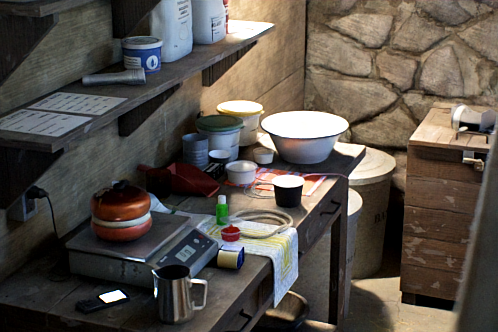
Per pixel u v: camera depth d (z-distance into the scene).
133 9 2.555
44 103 2.241
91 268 2.227
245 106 3.227
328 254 3.560
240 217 2.579
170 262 2.197
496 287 0.177
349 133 4.388
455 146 3.574
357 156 3.108
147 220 2.235
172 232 2.279
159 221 2.343
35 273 2.286
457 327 0.428
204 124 3.020
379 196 4.008
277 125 3.148
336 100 4.331
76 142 2.497
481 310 0.169
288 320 3.371
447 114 3.954
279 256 2.405
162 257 2.200
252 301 2.422
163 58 2.632
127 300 2.140
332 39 4.248
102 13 2.541
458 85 4.097
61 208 2.468
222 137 3.011
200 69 2.625
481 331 0.162
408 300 3.893
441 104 4.093
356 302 3.918
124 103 2.242
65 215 2.491
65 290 2.200
